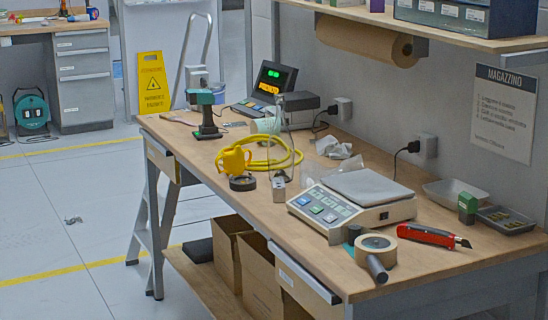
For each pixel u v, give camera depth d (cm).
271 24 349.5
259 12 372.7
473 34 201.1
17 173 533.0
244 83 786.7
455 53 237.9
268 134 287.5
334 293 188.2
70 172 533.3
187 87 337.9
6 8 621.0
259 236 295.5
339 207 215.1
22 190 501.0
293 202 225.7
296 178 255.4
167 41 649.1
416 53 238.3
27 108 614.5
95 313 348.9
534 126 211.7
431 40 247.9
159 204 370.2
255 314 289.6
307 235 211.8
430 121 254.8
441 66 245.2
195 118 328.4
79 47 599.9
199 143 294.2
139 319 343.3
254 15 379.0
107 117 625.5
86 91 611.9
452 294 197.4
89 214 460.5
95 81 612.9
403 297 190.0
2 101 611.5
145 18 635.2
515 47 188.8
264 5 366.3
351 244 203.7
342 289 182.4
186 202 476.5
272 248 215.5
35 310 352.3
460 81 237.7
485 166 232.9
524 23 199.0
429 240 204.1
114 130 630.6
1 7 619.1
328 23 278.6
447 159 249.5
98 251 411.2
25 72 641.4
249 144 292.0
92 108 617.9
